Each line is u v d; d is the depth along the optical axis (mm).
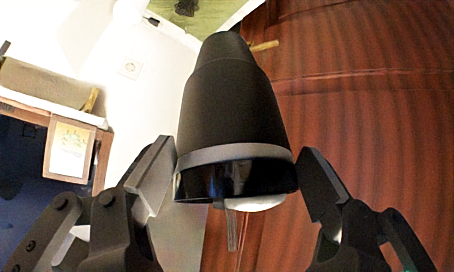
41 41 125
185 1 341
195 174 68
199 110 85
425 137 149
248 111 81
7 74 157
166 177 67
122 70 408
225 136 73
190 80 109
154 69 496
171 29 470
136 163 57
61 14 121
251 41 430
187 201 112
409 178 155
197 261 569
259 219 294
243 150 69
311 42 314
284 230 255
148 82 482
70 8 128
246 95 87
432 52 142
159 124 511
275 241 257
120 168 409
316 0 336
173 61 549
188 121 88
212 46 131
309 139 276
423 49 154
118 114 411
